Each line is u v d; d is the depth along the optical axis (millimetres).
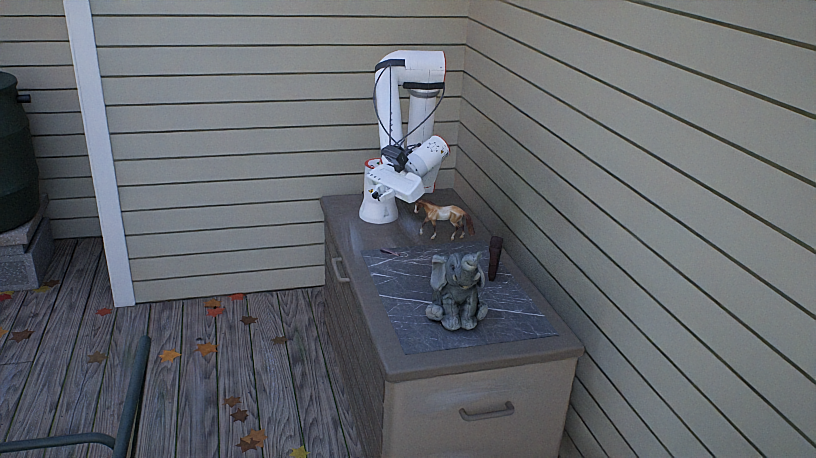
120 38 2489
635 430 1820
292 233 3034
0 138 2744
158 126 2668
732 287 1423
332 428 2344
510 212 2530
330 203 2631
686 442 1610
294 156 2875
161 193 2792
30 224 2985
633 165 1741
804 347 1250
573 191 2055
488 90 2649
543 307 2019
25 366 2560
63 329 2787
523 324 1926
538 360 1825
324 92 2786
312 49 2695
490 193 2709
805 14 1193
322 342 2797
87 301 3003
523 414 1918
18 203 2904
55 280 3121
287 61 2689
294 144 2851
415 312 1956
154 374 2558
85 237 3522
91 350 2670
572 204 2067
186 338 2775
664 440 1696
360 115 2871
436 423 1843
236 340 2779
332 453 2238
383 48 2769
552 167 2176
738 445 1438
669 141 1591
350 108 2846
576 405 2136
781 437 1319
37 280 3033
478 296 2053
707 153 1468
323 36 2683
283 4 2589
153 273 2941
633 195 1751
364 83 2814
